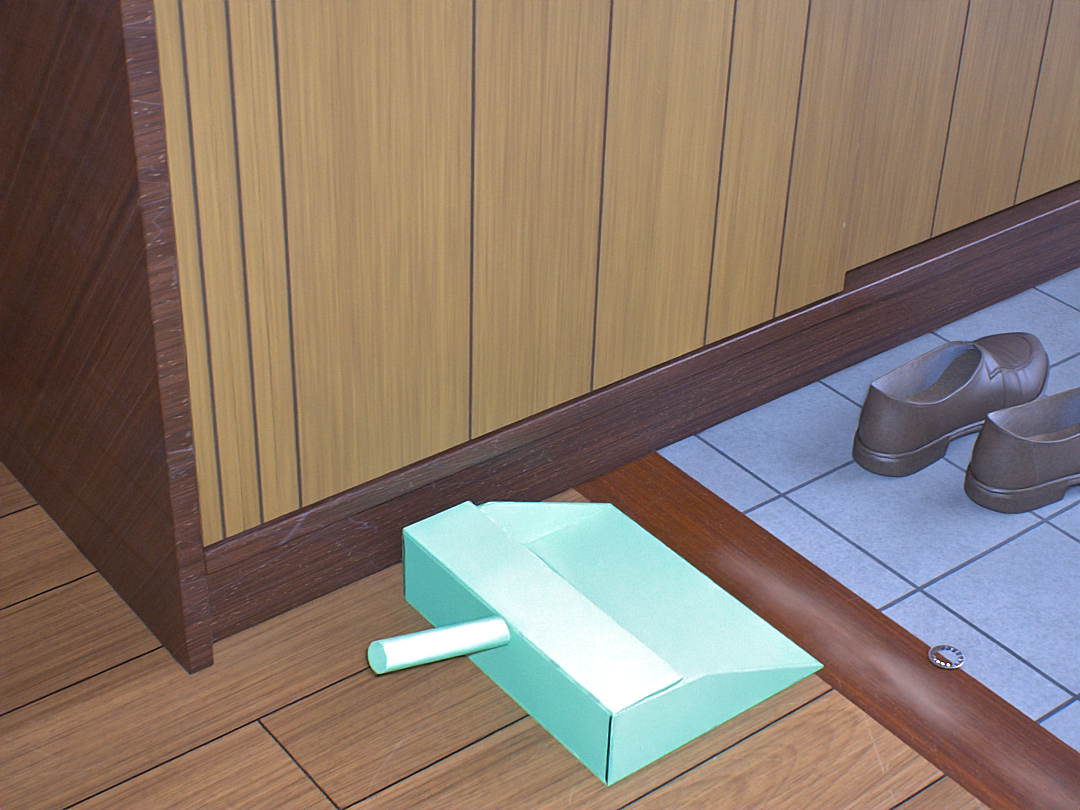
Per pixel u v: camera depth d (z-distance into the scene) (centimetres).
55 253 120.4
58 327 124.7
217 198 109.5
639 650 119.8
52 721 121.8
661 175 133.3
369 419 126.0
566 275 131.8
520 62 119.7
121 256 111.0
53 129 113.4
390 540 135.4
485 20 116.2
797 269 148.8
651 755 119.7
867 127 149.6
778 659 128.9
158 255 108.2
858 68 141.9
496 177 123.1
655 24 125.9
